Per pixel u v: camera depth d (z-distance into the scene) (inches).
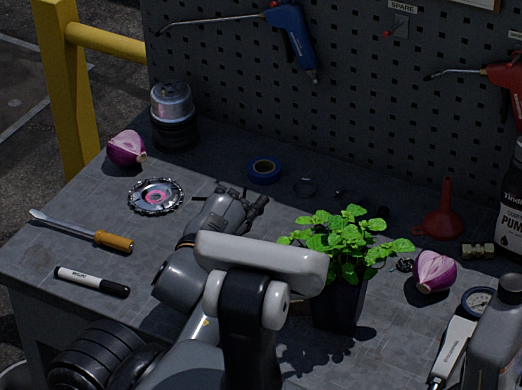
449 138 74.30
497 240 71.91
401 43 71.54
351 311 65.84
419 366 65.92
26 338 78.55
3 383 100.53
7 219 127.70
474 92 71.00
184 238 68.11
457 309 69.25
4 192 131.32
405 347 67.07
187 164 80.87
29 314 75.61
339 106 77.49
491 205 76.02
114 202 77.99
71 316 72.99
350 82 75.66
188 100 79.84
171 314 69.77
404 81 73.29
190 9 78.98
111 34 92.63
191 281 65.57
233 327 38.91
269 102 80.64
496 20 66.98
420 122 74.72
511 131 71.41
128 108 143.00
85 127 101.26
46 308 73.98
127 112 142.36
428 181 77.67
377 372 65.69
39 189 131.51
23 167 134.71
